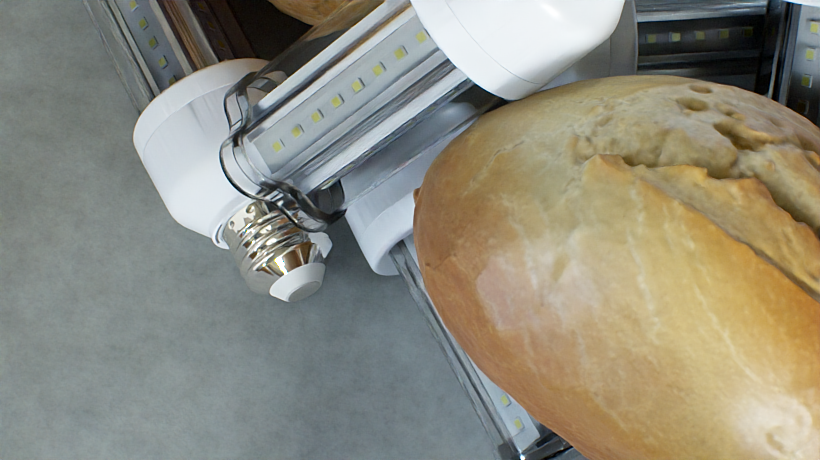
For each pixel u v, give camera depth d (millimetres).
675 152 289
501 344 292
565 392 287
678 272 275
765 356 276
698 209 279
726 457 285
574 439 304
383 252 366
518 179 292
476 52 299
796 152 299
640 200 279
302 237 365
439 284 303
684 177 282
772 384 278
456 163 305
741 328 275
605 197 282
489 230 292
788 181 294
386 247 364
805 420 282
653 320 276
